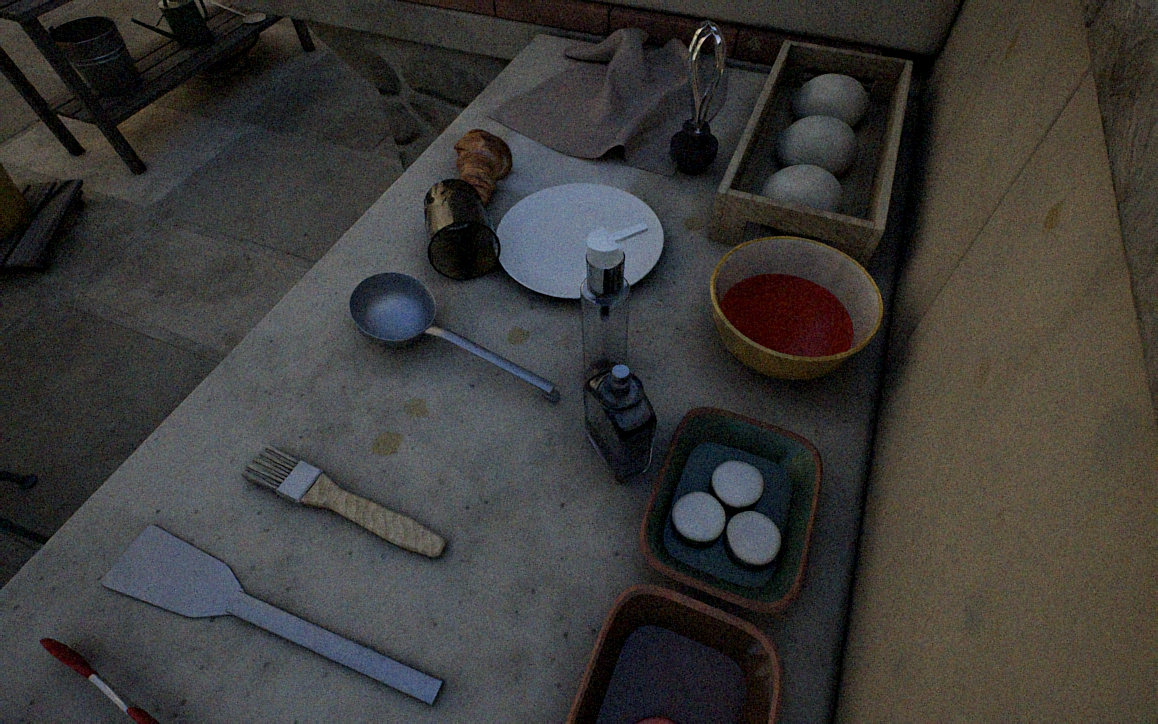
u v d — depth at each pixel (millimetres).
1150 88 243
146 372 1703
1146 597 182
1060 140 352
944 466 368
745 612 456
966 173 530
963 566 303
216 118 2506
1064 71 380
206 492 524
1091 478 225
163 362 1724
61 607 467
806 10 889
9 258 1886
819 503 507
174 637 452
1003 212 408
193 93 2626
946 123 678
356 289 595
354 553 489
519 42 1091
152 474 535
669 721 402
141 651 447
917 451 425
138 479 533
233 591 470
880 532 449
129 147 2207
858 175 764
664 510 492
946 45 842
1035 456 269
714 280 560
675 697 416
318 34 1373
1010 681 235
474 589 470
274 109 2533
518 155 817
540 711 419
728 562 472
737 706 412
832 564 476
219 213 2125
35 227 1975
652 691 419
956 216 518
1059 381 269
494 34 1098
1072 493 234
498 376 593
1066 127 350
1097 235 277
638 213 720
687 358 602
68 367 1719
